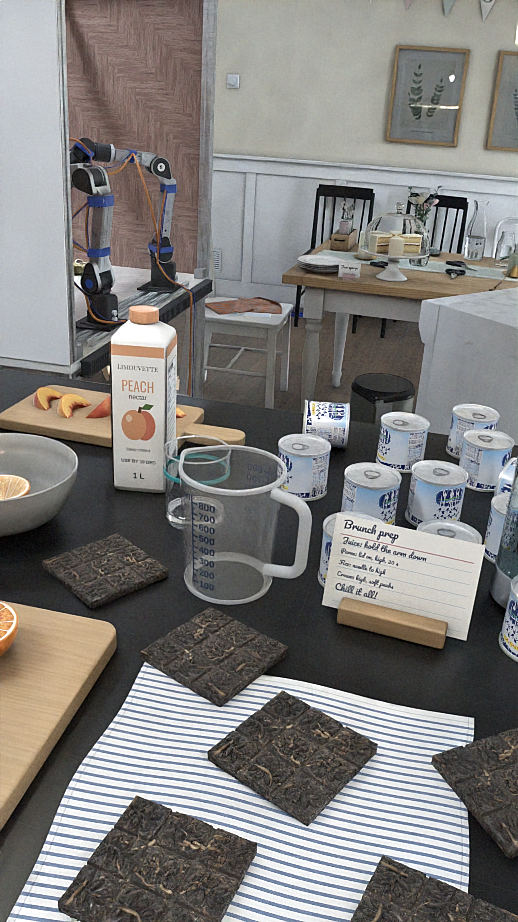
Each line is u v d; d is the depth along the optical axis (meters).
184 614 0.820
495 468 1.103
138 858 0.543
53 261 1.958
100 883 0.522
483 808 0.597
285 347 4.063
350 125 5.248
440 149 5.161
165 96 2.920
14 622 0.700
